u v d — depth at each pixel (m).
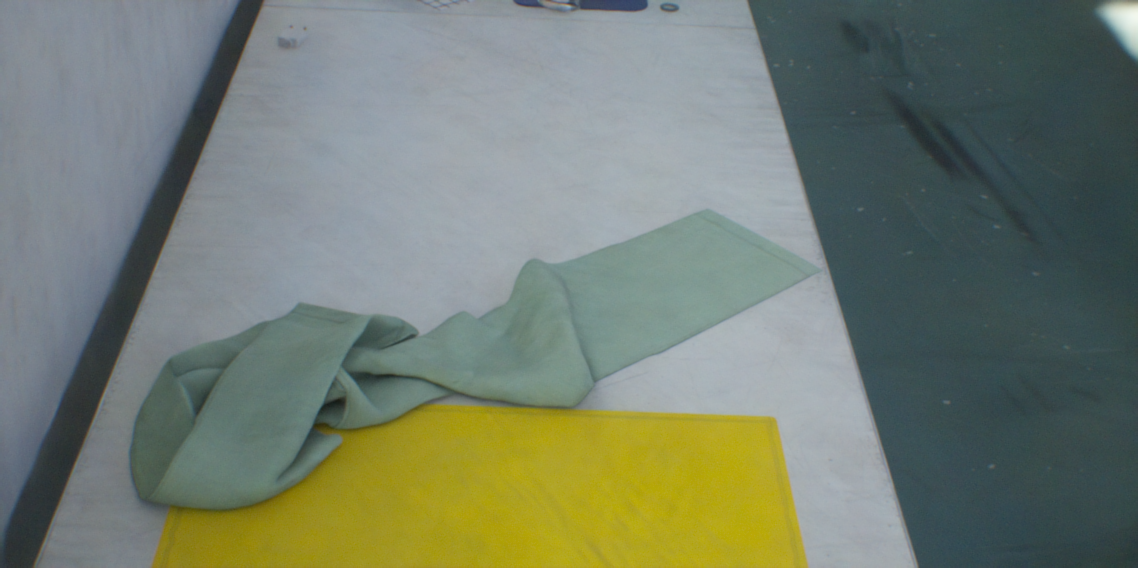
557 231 1.686
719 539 1.269
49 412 1.399
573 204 1.740
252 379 1.373
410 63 2.042
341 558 1.224
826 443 1.389
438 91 1.973
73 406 1.478
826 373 1.484
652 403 1.426
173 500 1.248
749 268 1.638
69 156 1.431
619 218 1.719
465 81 2.003
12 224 1.272
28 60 1.297
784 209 1.758
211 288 1.550
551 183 1.779
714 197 1.773
